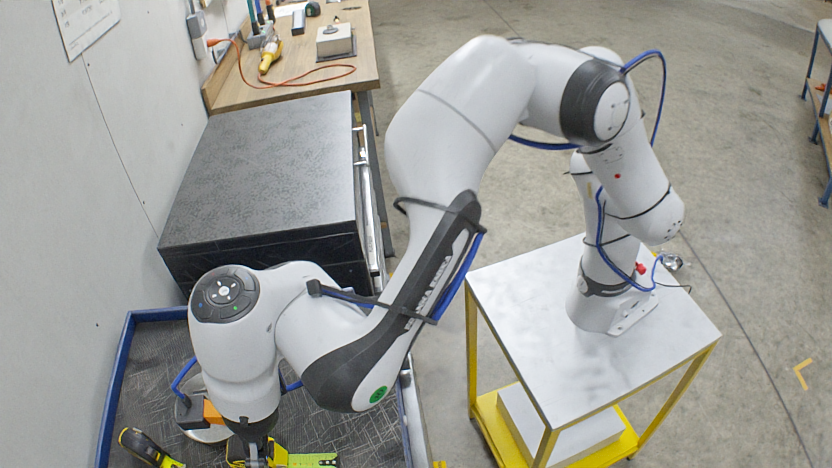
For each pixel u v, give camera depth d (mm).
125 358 775
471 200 461
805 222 2174
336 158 1257
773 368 1536
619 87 500
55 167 713
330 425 689
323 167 1229
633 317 975
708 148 2814
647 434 1242
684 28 4683
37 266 617
